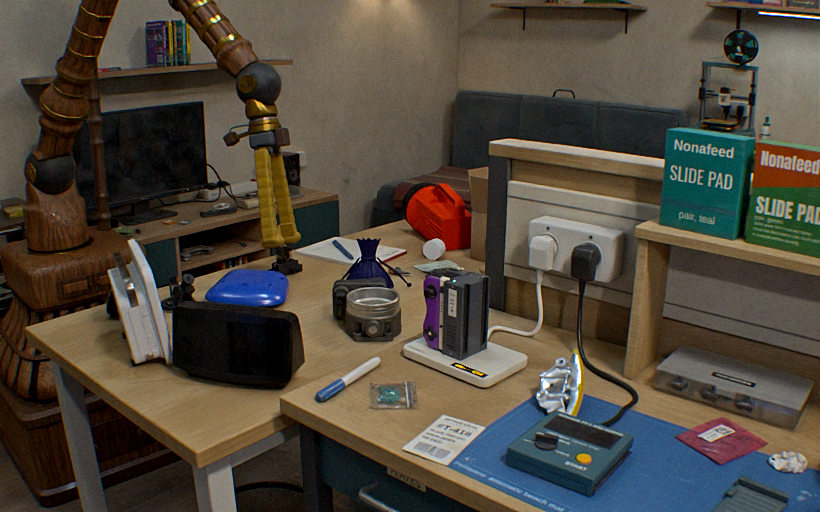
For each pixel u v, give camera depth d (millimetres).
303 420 898
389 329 1201
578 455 740
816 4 2970
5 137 2527
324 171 3854
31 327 1221
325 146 3821
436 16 4275
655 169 982
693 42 3504
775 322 911
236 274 1390
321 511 969
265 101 1455
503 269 1202
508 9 4187
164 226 2772
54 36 2584
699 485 721
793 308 890
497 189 1172
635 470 755
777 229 808
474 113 4274
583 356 1019
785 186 789
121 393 999
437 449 802
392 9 3979
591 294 1098
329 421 864
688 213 882
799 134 3253
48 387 1819
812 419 841
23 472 1940
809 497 683
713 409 879
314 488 955
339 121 3859
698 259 969
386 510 824
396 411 888
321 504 966
